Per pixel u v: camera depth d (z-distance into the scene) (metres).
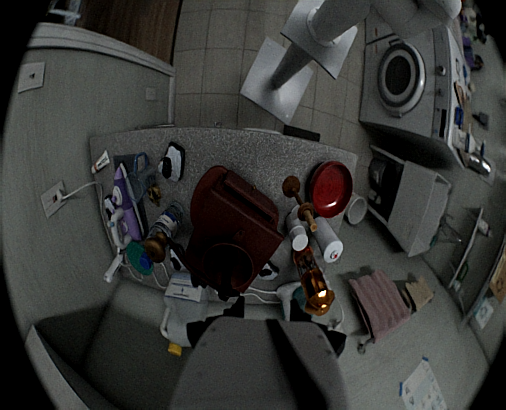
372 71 0.964
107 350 0.265
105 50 0.266
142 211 0.446
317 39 0.348
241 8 0.860
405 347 0.394
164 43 0.878
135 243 0.320
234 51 1.006
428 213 0.876
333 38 0.319
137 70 0.544
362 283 0.692
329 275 0.860
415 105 0.597
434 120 0.457
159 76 0.783
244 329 0.099
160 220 0.357
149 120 0.789
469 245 0.365
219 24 0.899
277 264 0.577
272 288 0.627
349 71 1.099
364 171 1.469
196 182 0.440
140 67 0.561
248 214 0.333
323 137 1.318
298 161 0.445
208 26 0.893
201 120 1.181
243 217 0.330
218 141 0.406
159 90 0.830
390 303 0.558
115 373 0.219
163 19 0.778
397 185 1.424
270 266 0.553
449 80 0.270
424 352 0.311
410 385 0.224
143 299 0.537
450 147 0.387
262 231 0.347
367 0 0.135
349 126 1.291
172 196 0.447
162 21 0.784
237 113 1.195
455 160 0.461
